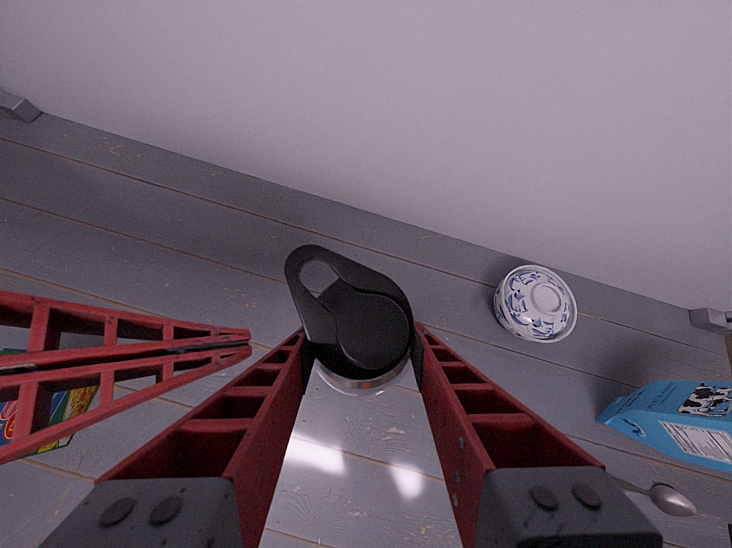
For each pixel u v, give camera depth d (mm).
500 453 74
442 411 87
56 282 489
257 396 82
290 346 112
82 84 490
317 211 601
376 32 294
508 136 361
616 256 524
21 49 453
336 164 501
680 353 587
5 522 377
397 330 116
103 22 369
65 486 397
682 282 542
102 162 580
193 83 421
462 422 70
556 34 256
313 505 423
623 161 350
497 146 379
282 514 415
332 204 612
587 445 501
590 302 603
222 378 468
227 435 68
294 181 586
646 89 275
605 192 399
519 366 536
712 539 472
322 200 612
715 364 588
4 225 513
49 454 407
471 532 63
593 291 614
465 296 573
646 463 502
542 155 373
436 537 428
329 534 414
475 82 312
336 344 121
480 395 86
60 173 561
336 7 283
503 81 303
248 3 301
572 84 288
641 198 392
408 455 462
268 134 478
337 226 594
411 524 430
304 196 610
